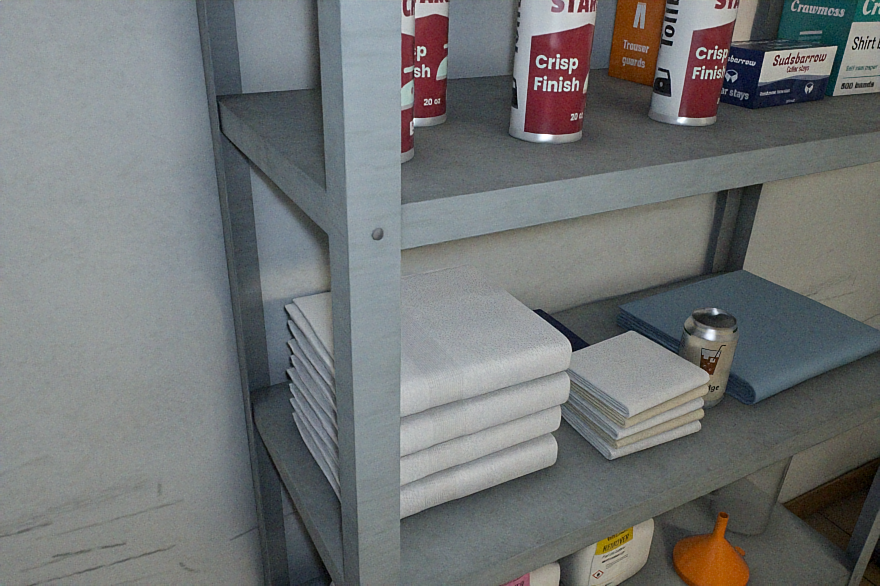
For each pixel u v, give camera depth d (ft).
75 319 2.645
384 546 1.928
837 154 2.213
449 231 1.617
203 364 2.976
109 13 2.297
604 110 2.433
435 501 2.408
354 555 1.934
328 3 1.325
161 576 3.322
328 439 2.487
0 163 2.322
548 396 2.448
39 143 2.352
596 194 1.790
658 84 2.278
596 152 1.947
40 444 2.777
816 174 4.504
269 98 2.457
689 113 2.242
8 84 2.244
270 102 2.400
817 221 4.725
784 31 2.912
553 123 1.988
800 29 2.844
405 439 2.201
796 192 4.480
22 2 2.175
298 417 2.806
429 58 2.071
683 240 4.142
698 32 2.136
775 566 3.854
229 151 2.592
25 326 2.569
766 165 2.068
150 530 3.188
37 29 2.221
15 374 2.622
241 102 2.387
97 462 2.926
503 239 3.482
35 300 2.549
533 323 2.507
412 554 2.262
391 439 1.777
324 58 1.400
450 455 2.365
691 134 2.161
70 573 3.080
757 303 3.672
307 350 2.489
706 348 2.861
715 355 2.864
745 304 3.656
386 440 1.770
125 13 2.318
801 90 2.619
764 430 2.892
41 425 2.748
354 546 1.916
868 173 4.783
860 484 6.853
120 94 2.408
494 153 1.910
